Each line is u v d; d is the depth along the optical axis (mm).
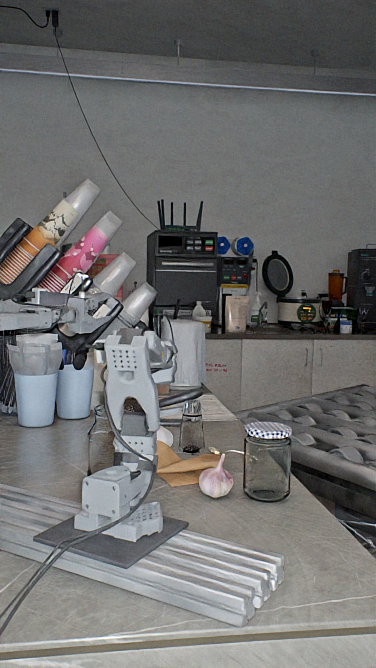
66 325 1939
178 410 1433
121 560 675
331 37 4081
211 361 3779
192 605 641
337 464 1739
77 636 597
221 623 623
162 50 4363
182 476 1052
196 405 1201
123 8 3701
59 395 1472
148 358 756
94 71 4086
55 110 4398
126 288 4586
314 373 3885
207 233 3976
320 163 4719
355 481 1689
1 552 771
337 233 4790
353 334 3907
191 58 4506
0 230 4415
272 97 4619
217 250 4359
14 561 747
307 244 4762
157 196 4558
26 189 4416
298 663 613
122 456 785
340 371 3910
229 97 4572
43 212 4448
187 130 4548
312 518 898
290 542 815
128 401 1696
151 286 4128
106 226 1957
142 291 2006
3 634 599
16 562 745
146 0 3588
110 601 660
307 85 4305
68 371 1451
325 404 2406
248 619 631
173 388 1883
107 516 762
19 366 1375
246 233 4683
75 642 592
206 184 4604
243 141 4616
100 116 4447
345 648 619
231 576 664
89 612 639
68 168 4446
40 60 4030
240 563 687
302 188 4716
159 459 1100
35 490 990
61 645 591
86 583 697
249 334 3779
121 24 3934
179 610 645
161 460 1102
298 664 613
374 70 4706
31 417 1384
